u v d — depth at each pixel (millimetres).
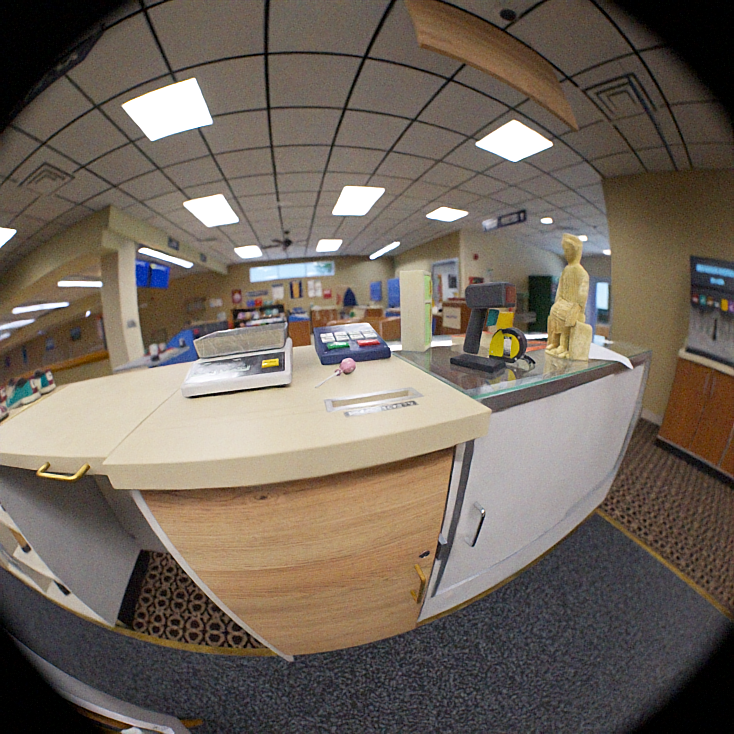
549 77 421
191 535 255
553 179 1993
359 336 628
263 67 674
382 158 2157
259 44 466
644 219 1241
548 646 389
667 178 725
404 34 505
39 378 385
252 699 281
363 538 337
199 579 279
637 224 1352
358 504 313
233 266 7406
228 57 491
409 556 386
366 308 6386
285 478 245
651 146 571
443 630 592
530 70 399
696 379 815
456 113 1270
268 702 286
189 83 566
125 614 372
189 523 250
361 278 8821
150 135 864
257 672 397
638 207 1250
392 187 2971
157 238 2805
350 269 8619
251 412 327
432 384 407
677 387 1006
